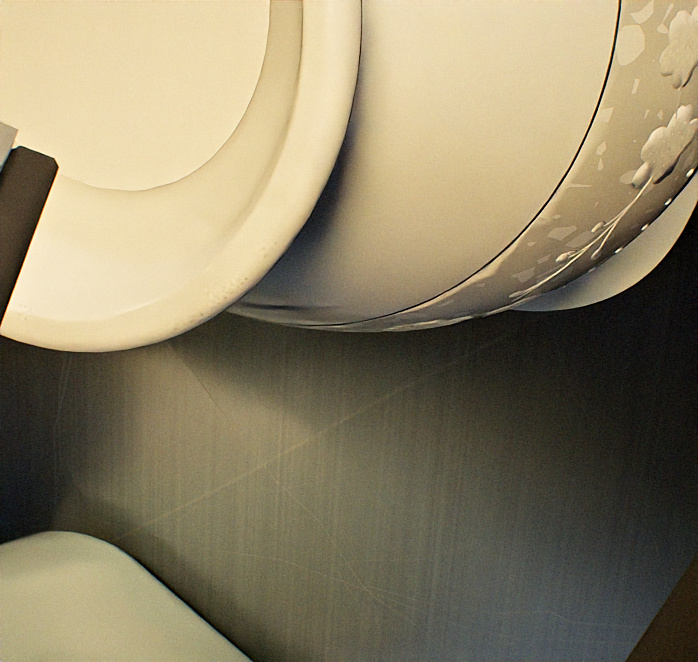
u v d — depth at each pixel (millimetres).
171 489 290
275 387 270
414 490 263
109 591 283
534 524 254
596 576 252
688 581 71
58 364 293
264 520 281
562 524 252
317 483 273
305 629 286
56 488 304
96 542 294
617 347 236
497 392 249
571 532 251
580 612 256
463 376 251
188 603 298
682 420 235
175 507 291
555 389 244
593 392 241
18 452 306
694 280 226
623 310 234
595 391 241
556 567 255
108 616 277
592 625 256
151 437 288
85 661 265
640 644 73
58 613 271
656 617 73
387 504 267
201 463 284
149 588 289
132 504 296
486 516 258
